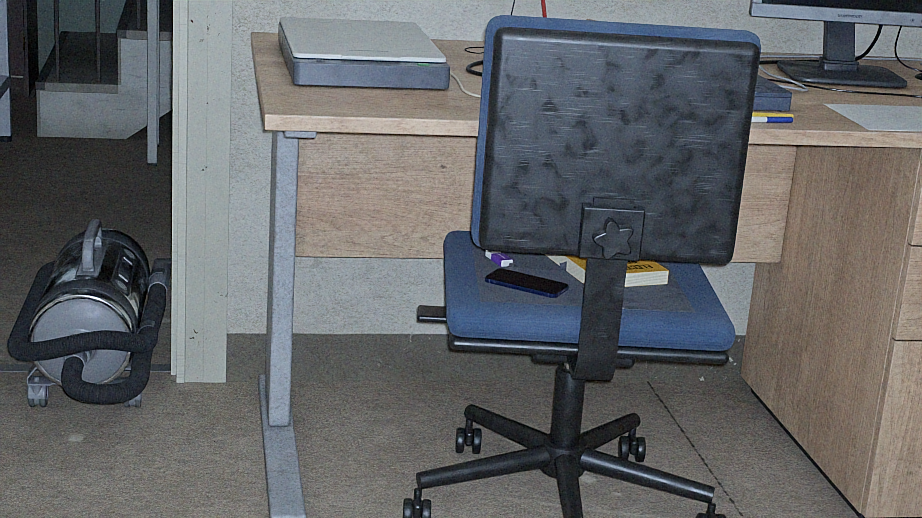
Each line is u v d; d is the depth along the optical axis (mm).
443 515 2603
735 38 2166
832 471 2770
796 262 2947
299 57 2422
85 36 5650
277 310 2730
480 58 2754
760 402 3179
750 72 2145
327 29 2651
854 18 2789
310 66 2395
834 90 2690
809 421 2876
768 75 2790
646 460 2871
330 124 2224
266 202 2980
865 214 2646
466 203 2872
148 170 4597
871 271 2620
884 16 2789
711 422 3065
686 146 2177
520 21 2154
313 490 2658
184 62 2859
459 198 2866
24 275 3620
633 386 3219
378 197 2838
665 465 2856
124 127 4934
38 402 2888
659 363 3246
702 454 2915
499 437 2924
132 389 2643
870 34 3080
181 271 2993
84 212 4140
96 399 2602
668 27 2172
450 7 2915
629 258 2201
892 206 2544
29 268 3671
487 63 2171
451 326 2329
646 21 2990
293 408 2988
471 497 2674
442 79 2443
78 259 2979
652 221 2213
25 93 5425
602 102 2153
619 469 2590
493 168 2180
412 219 2864
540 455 2597
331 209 2830
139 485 2632
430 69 2434
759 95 2462
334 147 2792
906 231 2493
